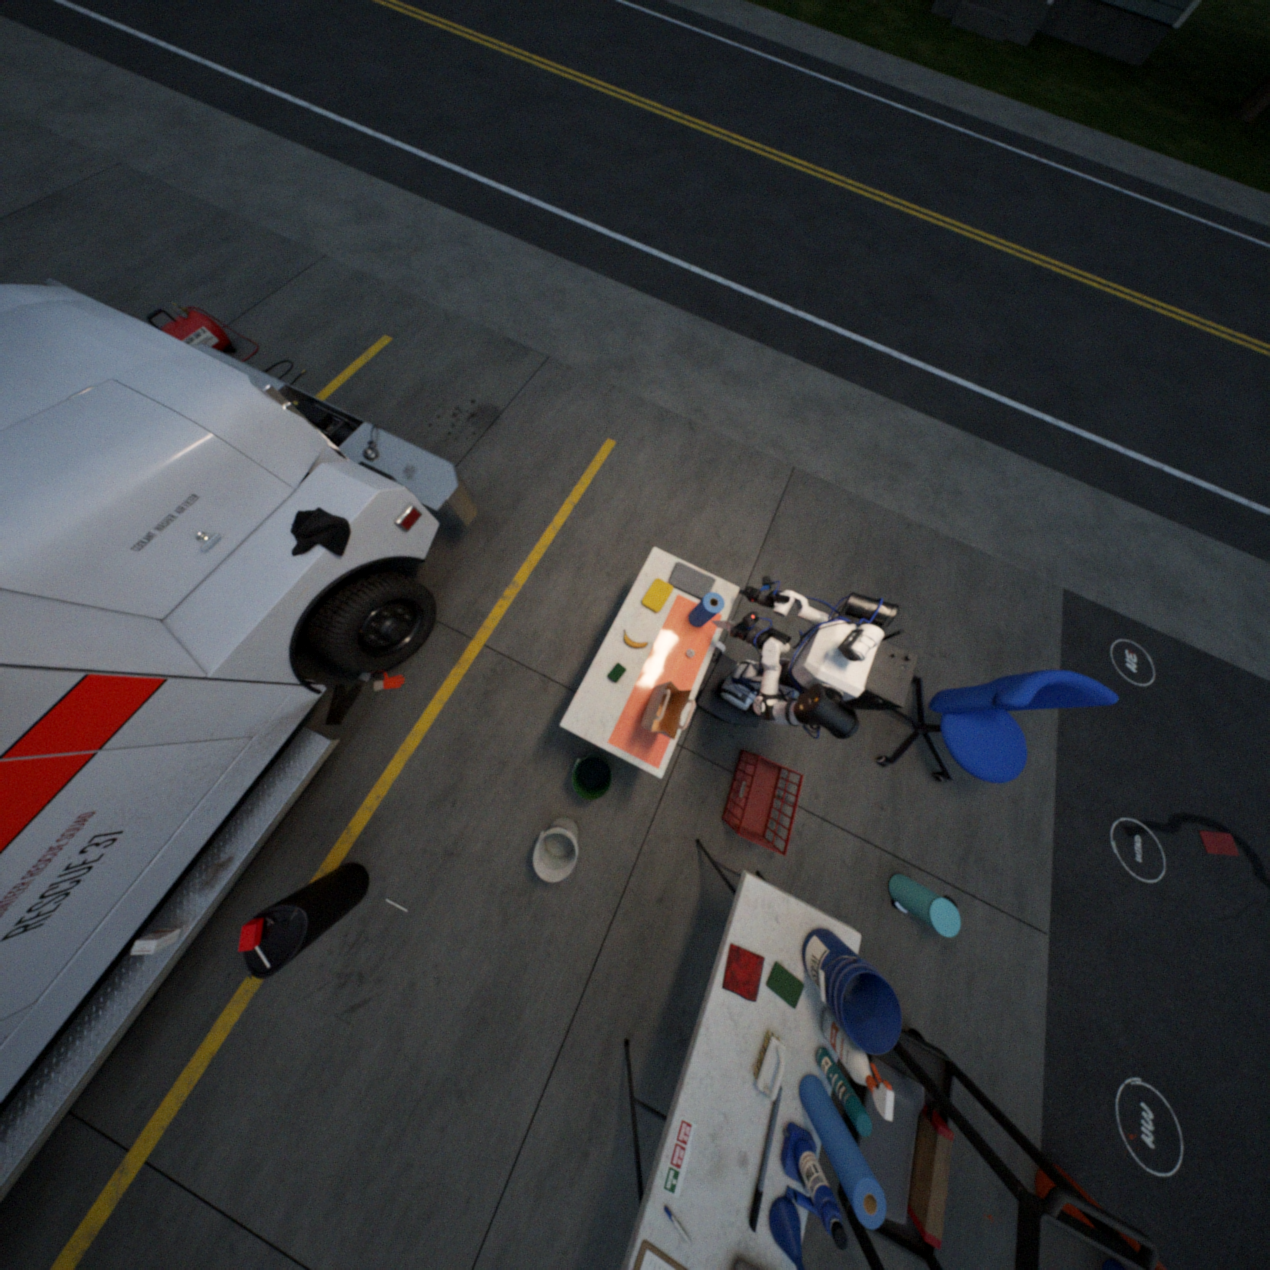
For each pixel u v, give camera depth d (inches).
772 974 48.09
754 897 51.06
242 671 48.07
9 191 121.83
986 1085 69.51
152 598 44.04
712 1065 44.81
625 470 108.66
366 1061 62.49
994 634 102.38
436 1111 61.34
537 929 70.70
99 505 37.22
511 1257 56.94
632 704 58.08
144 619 44.00
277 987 64.45
